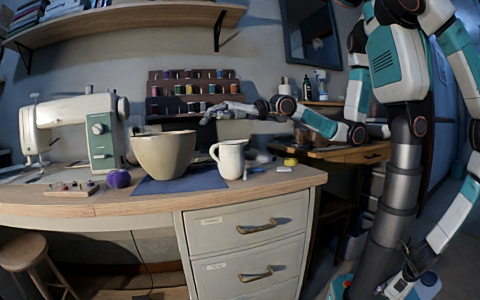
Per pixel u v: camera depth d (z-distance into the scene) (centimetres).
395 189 39.6
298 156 85.9
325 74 108.7
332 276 86.4
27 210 26.5
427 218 108.0
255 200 45.5
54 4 49.8
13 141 65.3
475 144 17.5
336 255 94.5
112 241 90.3
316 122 58.7
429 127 105.3
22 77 63.1
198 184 44.5
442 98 136.9
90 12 55.9
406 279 26.8
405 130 36.9
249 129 106.0
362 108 58.9
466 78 15.6
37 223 30.2
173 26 87.3
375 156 80.4
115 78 82.6
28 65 63.1
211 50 94.8
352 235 117.8
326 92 109.2
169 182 46.4
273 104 54.9
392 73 35.3
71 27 60.9
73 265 81.8
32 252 41.4
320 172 48.2
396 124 39.6
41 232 71.5
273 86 107.3
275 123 110.3
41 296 50.1
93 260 87.2
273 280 51.0
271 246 48.6
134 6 61.8
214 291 45.2
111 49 79.7
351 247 93.5
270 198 46.4
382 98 44.0
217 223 42.8
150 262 98.0
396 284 29.9
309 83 104.4
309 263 81.2
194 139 49.4
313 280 86.9
